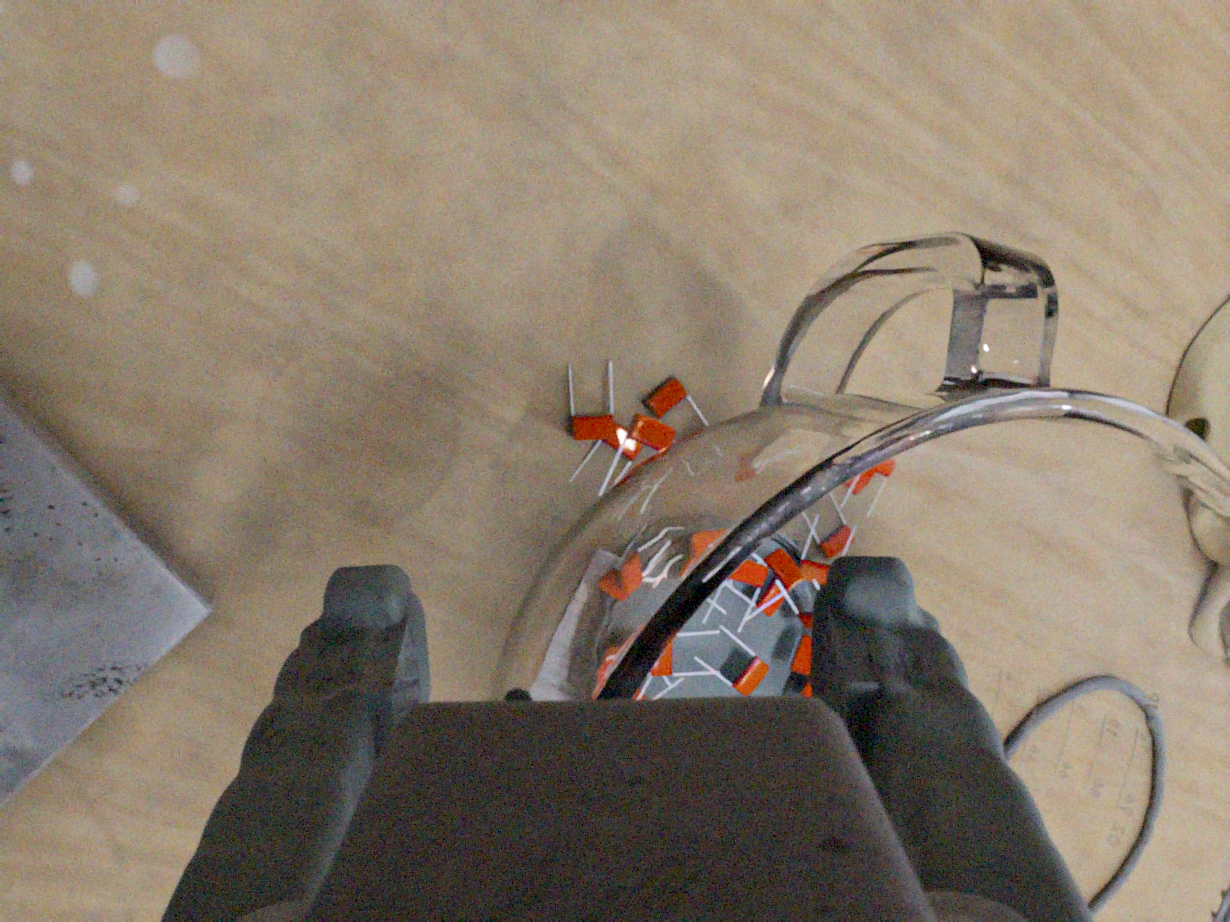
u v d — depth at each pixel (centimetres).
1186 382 41.4
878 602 14.8
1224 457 43.1
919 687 12.7
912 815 10.0
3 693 25.6
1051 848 9.0
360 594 15.0
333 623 14.9
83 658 26.3
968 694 12.4
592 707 5.7
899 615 14.8
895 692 12.4
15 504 25.0
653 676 31.5
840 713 12.9
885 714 12.2
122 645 26.6
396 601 15.1
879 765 12.0
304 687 13.2
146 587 26.6
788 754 5.1
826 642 14.9
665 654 31.6
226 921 8.2
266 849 9.3
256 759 11.3
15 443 24.8
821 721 5.5
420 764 5.1
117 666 26.7
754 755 5.1
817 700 5.8
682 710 5.6
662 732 5.4
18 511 25.1
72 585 25.9
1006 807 9.7
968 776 10.4
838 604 15.0
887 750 11.7
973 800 9.9
